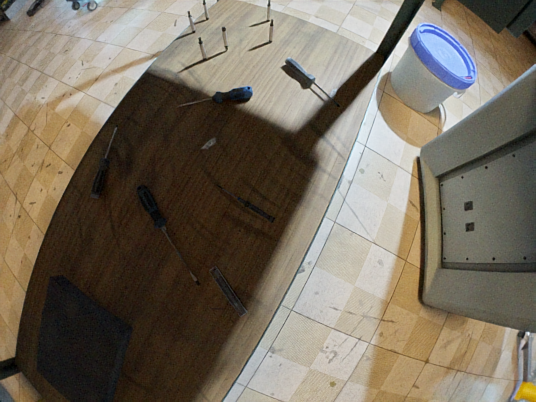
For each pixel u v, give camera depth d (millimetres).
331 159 510
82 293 416
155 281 441
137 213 473
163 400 375
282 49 585
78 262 441
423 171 670
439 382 539
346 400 542
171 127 521
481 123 407
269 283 448
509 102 302
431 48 575
